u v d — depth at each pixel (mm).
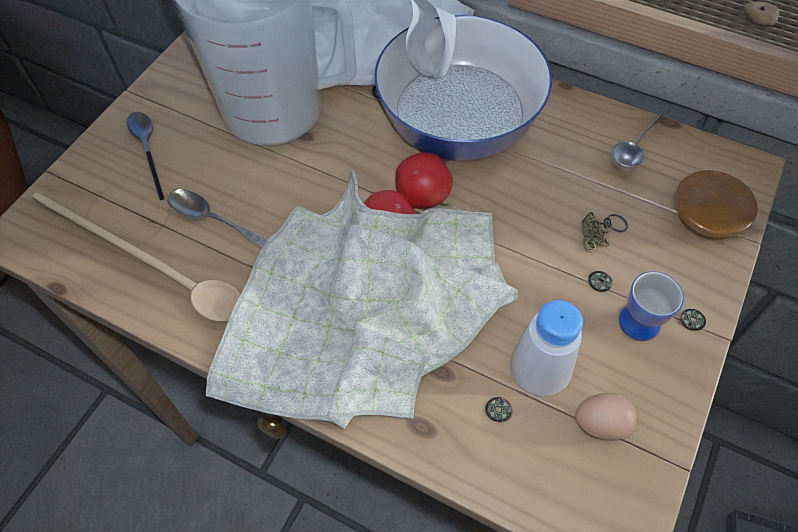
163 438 1420
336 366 684
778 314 1121
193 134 862
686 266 757
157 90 901
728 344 709
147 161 841
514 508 629
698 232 772
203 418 1441
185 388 1475
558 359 622
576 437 661
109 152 848
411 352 655
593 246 769
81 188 825
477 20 843
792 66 774
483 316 697
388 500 1352
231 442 1414
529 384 672
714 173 788
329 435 665
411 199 757
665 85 858
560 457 652
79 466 1393
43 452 1408
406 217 718
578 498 632
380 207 720
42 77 1730
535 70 822
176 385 1479
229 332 712
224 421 1437
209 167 835
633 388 686
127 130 866
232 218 796
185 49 940
